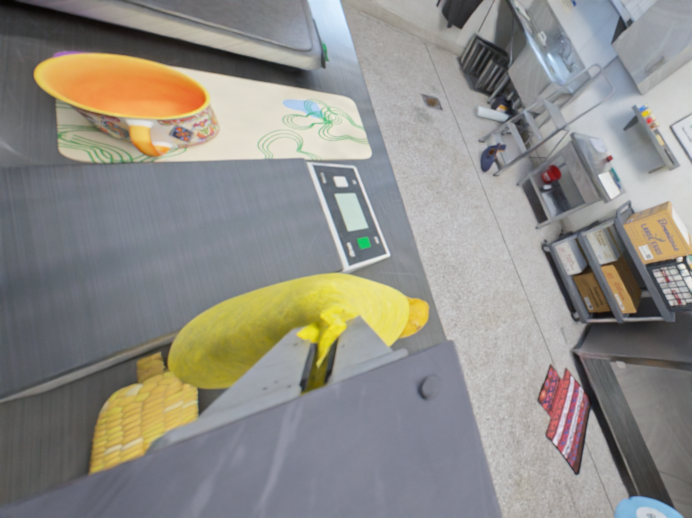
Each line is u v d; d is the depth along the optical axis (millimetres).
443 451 56
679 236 1265
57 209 187
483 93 2436
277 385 69
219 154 305
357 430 53
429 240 1286
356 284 148
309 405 54
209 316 144
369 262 348
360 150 443
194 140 279
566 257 1833
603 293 1734
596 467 1405
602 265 1694
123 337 183
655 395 1188
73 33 266
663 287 1392
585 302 1844
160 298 201
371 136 476
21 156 215
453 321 1183
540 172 2105
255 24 350
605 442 1542
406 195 1307
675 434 1146
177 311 204
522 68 1990
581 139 1633
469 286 1336
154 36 313
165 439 52
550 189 2059
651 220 1349
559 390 1445
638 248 1431
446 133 1772
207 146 300
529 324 1525
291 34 383
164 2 286
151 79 259
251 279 242
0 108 217
